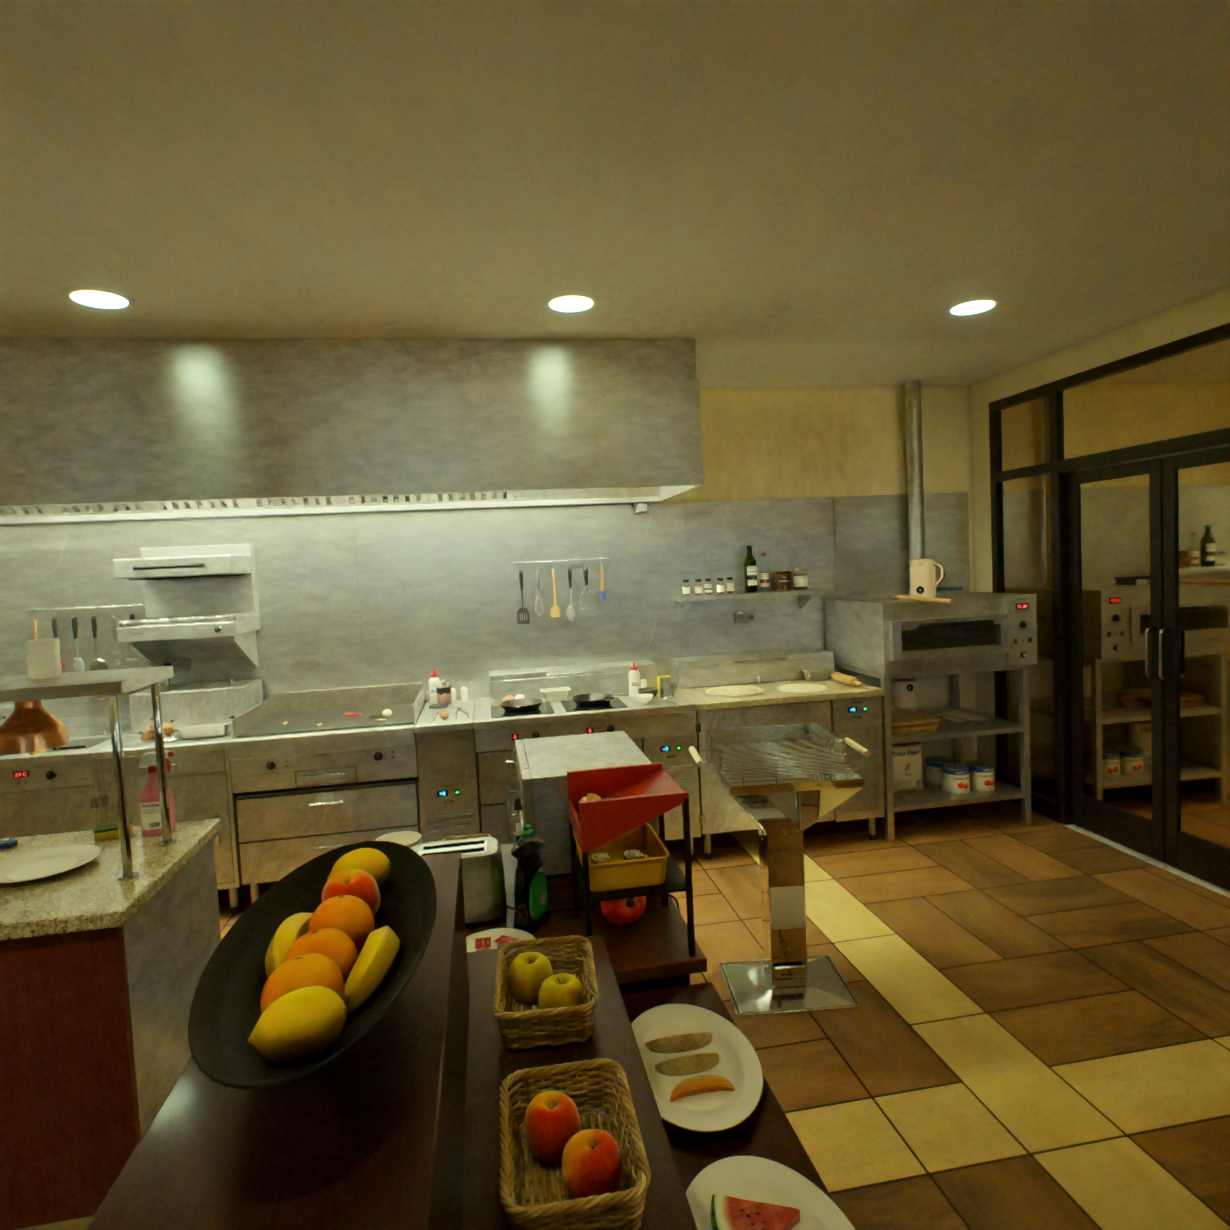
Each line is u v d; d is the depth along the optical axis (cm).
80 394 335.2
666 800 180.2
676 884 184.3
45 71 162.6
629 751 236.6
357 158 202.1
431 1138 65.7
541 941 138.3
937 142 208.0
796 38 163.5
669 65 170.4
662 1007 165.2
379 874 102.5
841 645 486.2
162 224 233.6
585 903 178.1
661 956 184.0
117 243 245.0
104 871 210.8
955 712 500.0
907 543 517.4
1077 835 439.2
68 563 431.9
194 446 343.9
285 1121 68.7
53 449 334.5
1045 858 409.2
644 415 377.6
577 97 180.4
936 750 528.9
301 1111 69.9
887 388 510.3
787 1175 118.9
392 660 464.2
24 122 179.8
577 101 181.9
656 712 413.6
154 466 341.6
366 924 89.7
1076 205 250.9
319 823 389.7
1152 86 187.0
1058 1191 198.2
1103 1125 219.9
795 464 502.0
